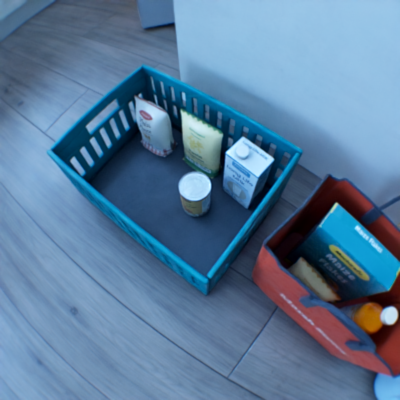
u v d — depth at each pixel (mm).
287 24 489
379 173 658
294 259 694
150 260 764
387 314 453
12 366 635
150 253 771
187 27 655
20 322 690
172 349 678
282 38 529
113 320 704
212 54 698
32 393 608
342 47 454
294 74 596
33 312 703
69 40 1151
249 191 710
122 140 857
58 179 858
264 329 694
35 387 617
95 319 704
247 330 695
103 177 843
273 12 482
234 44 625
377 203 751
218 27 603
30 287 731
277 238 579
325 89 574
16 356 649
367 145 618
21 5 1151
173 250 761
